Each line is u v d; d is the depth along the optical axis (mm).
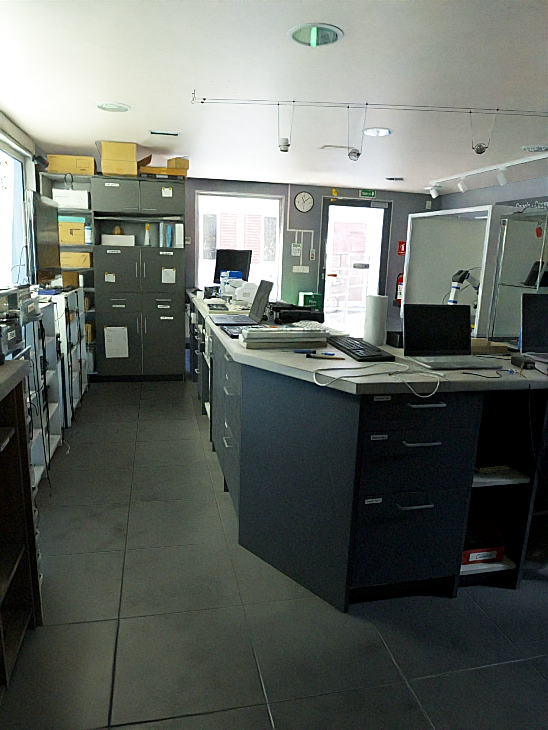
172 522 2511
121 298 4872
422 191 6960
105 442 3509
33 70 2652
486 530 2202
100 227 5155
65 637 1734
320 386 1851
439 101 2952
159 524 2488
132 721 1430
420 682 1603
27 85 2907
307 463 1950
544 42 2079
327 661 1677
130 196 4687
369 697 1541
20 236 4380
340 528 1868
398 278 7378
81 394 4241
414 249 4959
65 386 3682
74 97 3127
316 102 2912
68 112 3485
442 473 1867
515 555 2076
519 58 2262
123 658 1656
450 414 1817
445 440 1837
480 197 6365
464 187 5357
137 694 1521
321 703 1515
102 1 1879
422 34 2068
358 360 1994
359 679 1608
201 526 2485
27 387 2797
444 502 1898
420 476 1848
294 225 6883
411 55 2293
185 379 5201
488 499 2248
